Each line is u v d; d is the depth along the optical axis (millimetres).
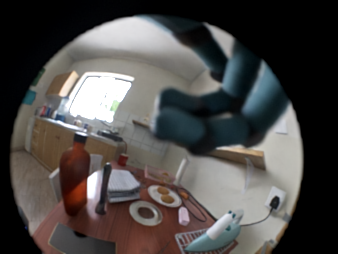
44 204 298
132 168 739
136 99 1309
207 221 313
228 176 391
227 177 396
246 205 222
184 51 605
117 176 337
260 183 188
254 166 233
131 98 1286
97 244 93
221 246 129
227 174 402
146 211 275
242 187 282
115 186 273
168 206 375
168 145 1609
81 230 105
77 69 679
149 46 617
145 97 1331
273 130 126
